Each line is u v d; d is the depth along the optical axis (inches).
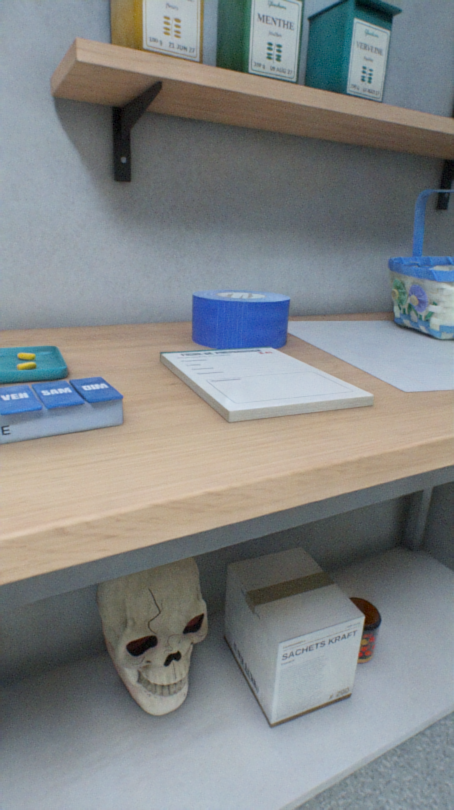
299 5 24.91
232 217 33.14
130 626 30.21
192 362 21.09
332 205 36.61
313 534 47.10
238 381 18.58
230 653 38.24
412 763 39.13
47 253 28.42
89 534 10.28
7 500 10.64
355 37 26.85
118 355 23.55
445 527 52.55
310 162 34.64
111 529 10.50
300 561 37.81
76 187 28.07
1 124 25.50
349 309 40.52
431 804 36.31
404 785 37.51
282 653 30.49
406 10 34.53
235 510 12.01
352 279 39.69
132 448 13.45
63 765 29.76
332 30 27.43
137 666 30.89
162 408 16.63
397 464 14.46
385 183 38.30
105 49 20.40
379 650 39.07
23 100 25.63
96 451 13.18
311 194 35.48
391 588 46.15
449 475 18.36
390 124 28.70
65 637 37.25
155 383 19.38
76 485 11.38
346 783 37.49
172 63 21.77
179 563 32.01
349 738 32.06
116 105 26.88
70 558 10.25
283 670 31.05
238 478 12.02
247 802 28.19
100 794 28.30
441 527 53.02
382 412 17.10
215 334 25.53
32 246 27.94
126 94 24.67
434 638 40.48
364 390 19.55
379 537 52.29
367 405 17.62
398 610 43.42
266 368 20.59
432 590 46.10
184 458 12.98
